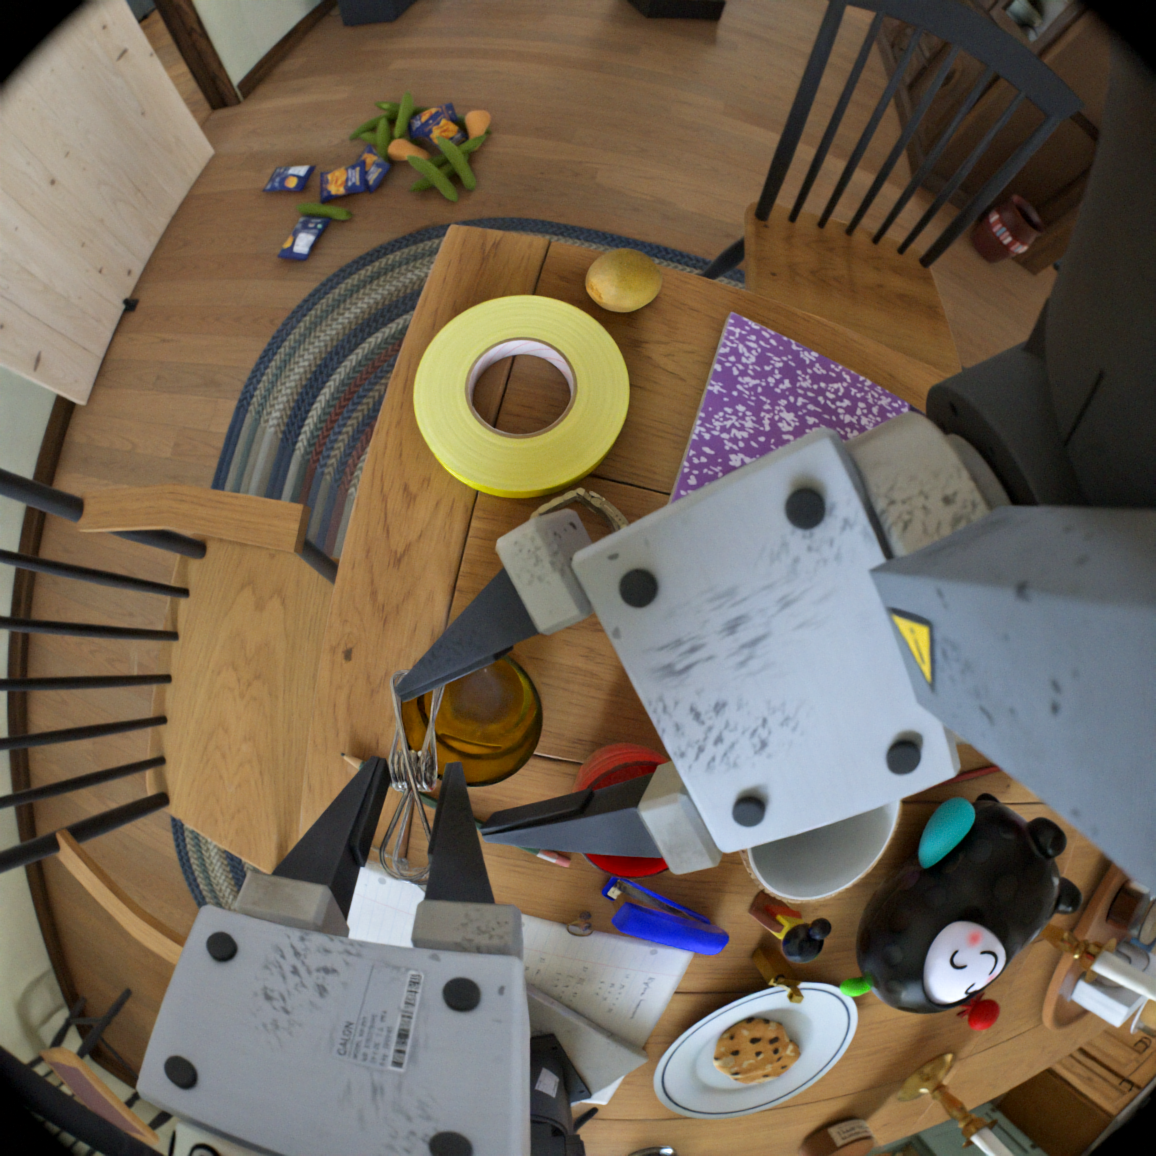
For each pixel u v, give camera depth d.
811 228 0.729
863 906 0.382
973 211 0.583
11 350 0.666
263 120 1.111
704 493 0.082
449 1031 0.063
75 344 0.901
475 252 0.377
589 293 0.362
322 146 1.125
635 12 1.243
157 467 1.060
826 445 0.073
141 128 0.717
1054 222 1.025
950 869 0.299
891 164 0.565
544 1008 0.342
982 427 0.066
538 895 0.361
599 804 0.121
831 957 0.378
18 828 0.869
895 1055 0.381
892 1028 0.381
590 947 0.362
